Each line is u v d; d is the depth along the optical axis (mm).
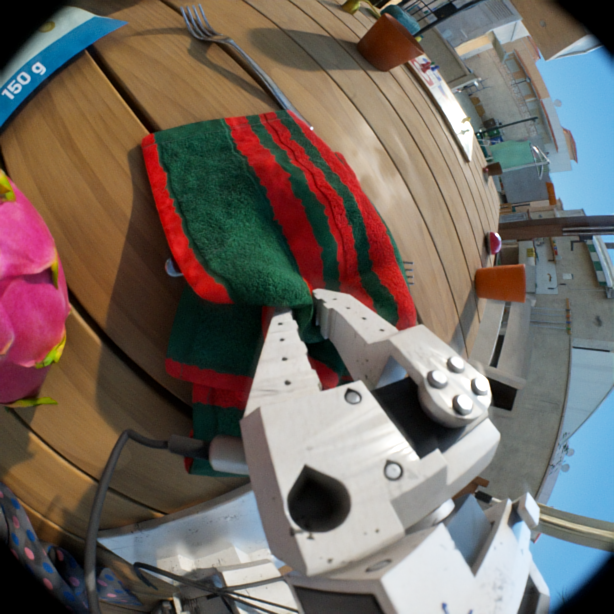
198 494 107
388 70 200
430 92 283
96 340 79
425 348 59
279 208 107
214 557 92
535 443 1283
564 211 2690
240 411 102
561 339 1738
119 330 87
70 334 69
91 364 76
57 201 56
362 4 193
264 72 107
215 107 101
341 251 116
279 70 121
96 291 78
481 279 347
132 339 91
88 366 75
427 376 51
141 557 59
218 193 99
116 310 86
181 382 107
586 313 1535
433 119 286
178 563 70
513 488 1121
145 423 93
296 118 120
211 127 99
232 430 94
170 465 99
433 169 260
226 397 103
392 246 123
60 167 52
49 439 51
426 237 238
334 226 111
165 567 62
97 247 77
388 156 198
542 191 2829
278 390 57
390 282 113
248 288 84
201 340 97
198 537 92
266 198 105
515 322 577
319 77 144
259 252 97
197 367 96
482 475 1495
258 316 114
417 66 263
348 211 114
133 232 88
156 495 89
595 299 1464
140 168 84
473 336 371
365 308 96
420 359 55
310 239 110
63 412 61
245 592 56
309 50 134
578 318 1629
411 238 219
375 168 185
